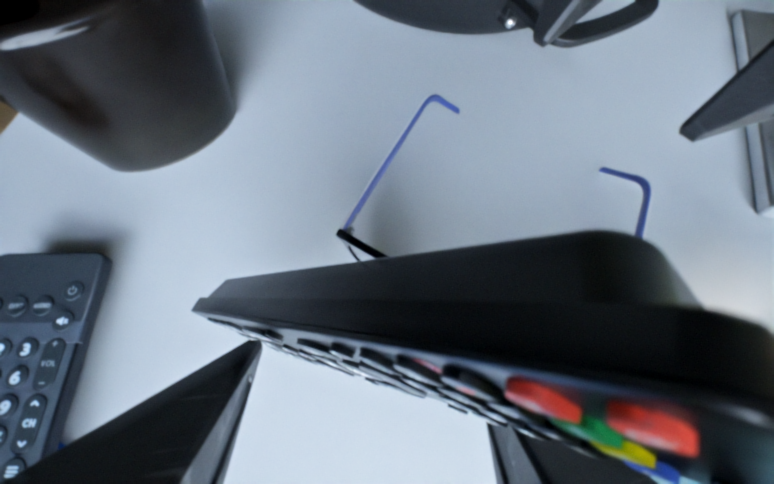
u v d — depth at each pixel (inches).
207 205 8.98
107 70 6.44
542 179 9.43
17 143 9.63
